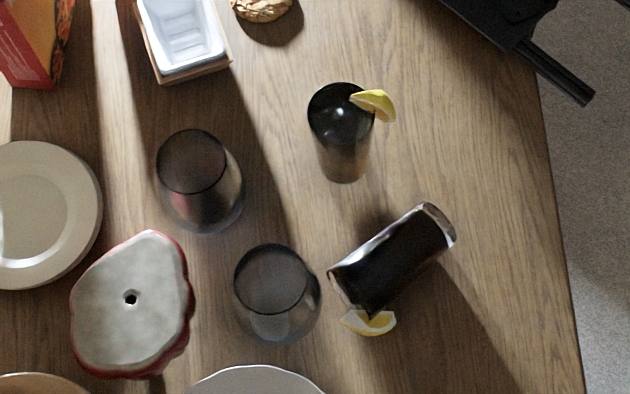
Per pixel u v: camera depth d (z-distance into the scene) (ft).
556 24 7.139
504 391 3.865
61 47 4.385
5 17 3.826
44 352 4.000
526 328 3.942
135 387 3.937
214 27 4.266
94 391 3.939
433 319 3.971
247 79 4.359
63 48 4.412
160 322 3.696
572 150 6.817
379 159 4.207
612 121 6.874
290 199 4.166
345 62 4.364
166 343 3.670
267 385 3.865
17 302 4.074
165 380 3.940
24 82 4.339
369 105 3.756
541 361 3.896
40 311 4.057
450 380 3.888
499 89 4.287
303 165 4.214
